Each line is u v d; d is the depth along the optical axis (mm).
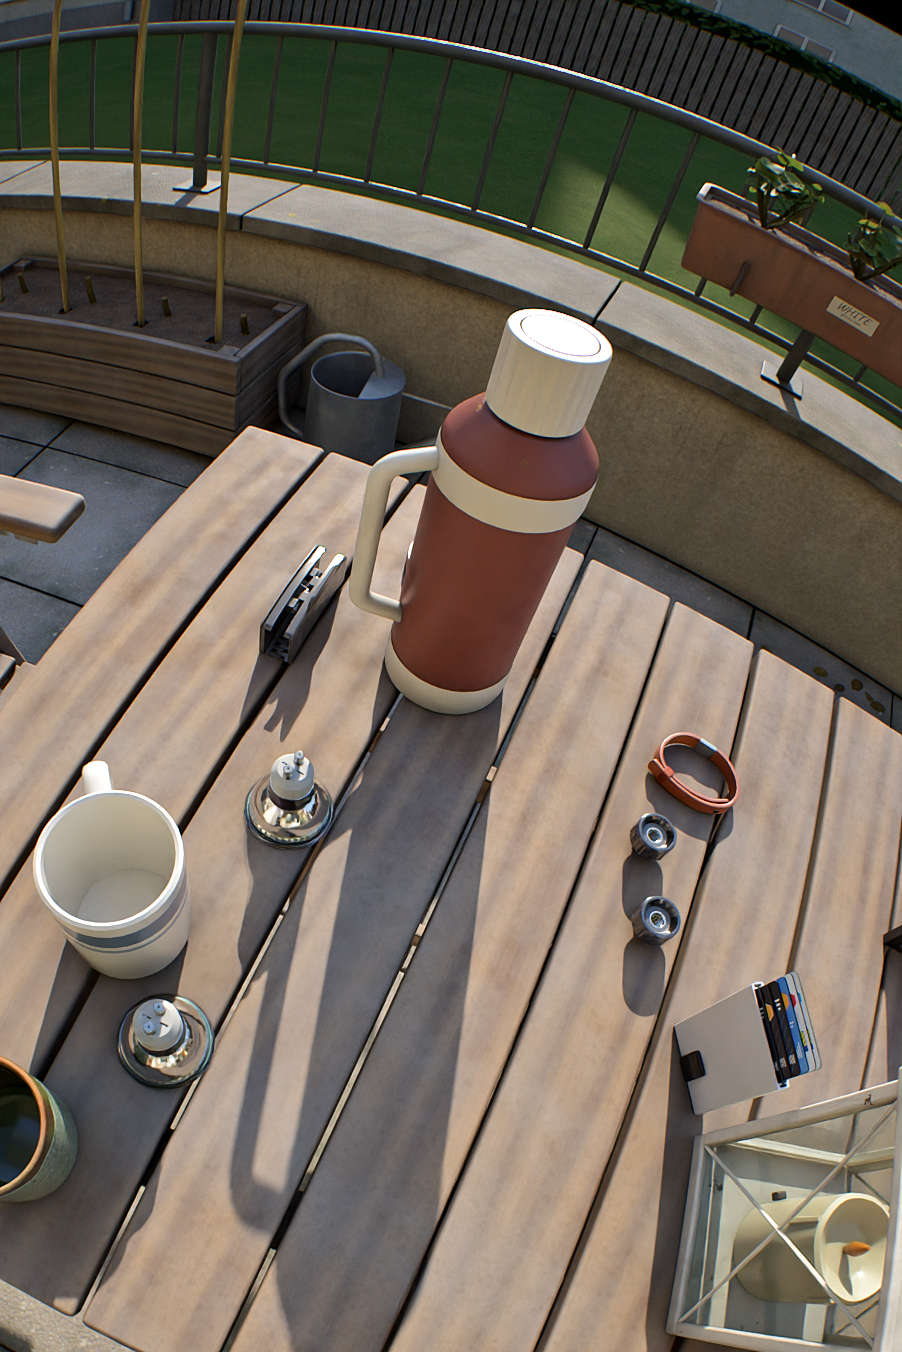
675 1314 466
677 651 644
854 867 603
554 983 535
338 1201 475
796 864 594
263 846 537
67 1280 439
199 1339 439
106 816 448
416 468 408
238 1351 440
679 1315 464
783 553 1508
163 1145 493
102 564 1464
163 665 571
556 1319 471
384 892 539
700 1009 544
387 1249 470
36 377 1461
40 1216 448
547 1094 511
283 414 1530
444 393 1515
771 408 1205
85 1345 1053
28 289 1385
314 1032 504
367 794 559
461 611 484
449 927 537
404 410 1594
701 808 589
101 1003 492
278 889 530
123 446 1580
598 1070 521
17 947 495
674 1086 524
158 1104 478
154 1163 488
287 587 565
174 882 418
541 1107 508
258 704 579
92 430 1590
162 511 1525
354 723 576
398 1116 495
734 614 1652
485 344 1366
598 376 337
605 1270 481
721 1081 483
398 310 1357
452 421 391
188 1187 466
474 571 450
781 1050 424
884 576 1419
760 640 1639
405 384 1528
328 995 513
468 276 1212
